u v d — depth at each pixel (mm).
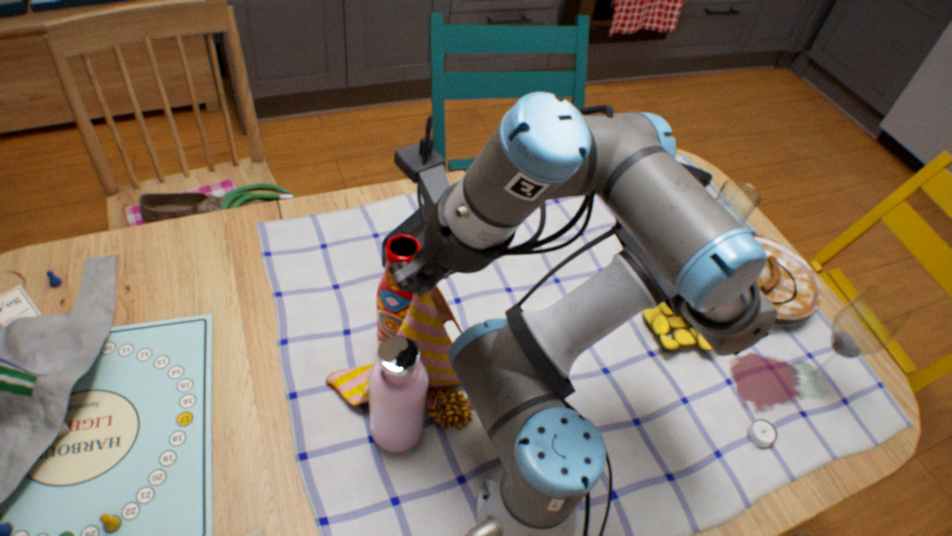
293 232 977
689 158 1260
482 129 2489
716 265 366
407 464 740
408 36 2254
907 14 2531
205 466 704
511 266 985
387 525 688
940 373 1233
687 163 1245
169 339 814
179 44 1249
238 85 1361
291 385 793
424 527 691
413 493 717
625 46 2676
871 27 2715
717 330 520
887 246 2319
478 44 1463
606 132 427
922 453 1682
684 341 899
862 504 1553
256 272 914
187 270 901
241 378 792
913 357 1935
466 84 1494
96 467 684
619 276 616
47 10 1911
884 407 883
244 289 890
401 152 539
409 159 535
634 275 605
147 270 892
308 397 784
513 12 2331
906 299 2123
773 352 931
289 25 2045
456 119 2516
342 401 787
